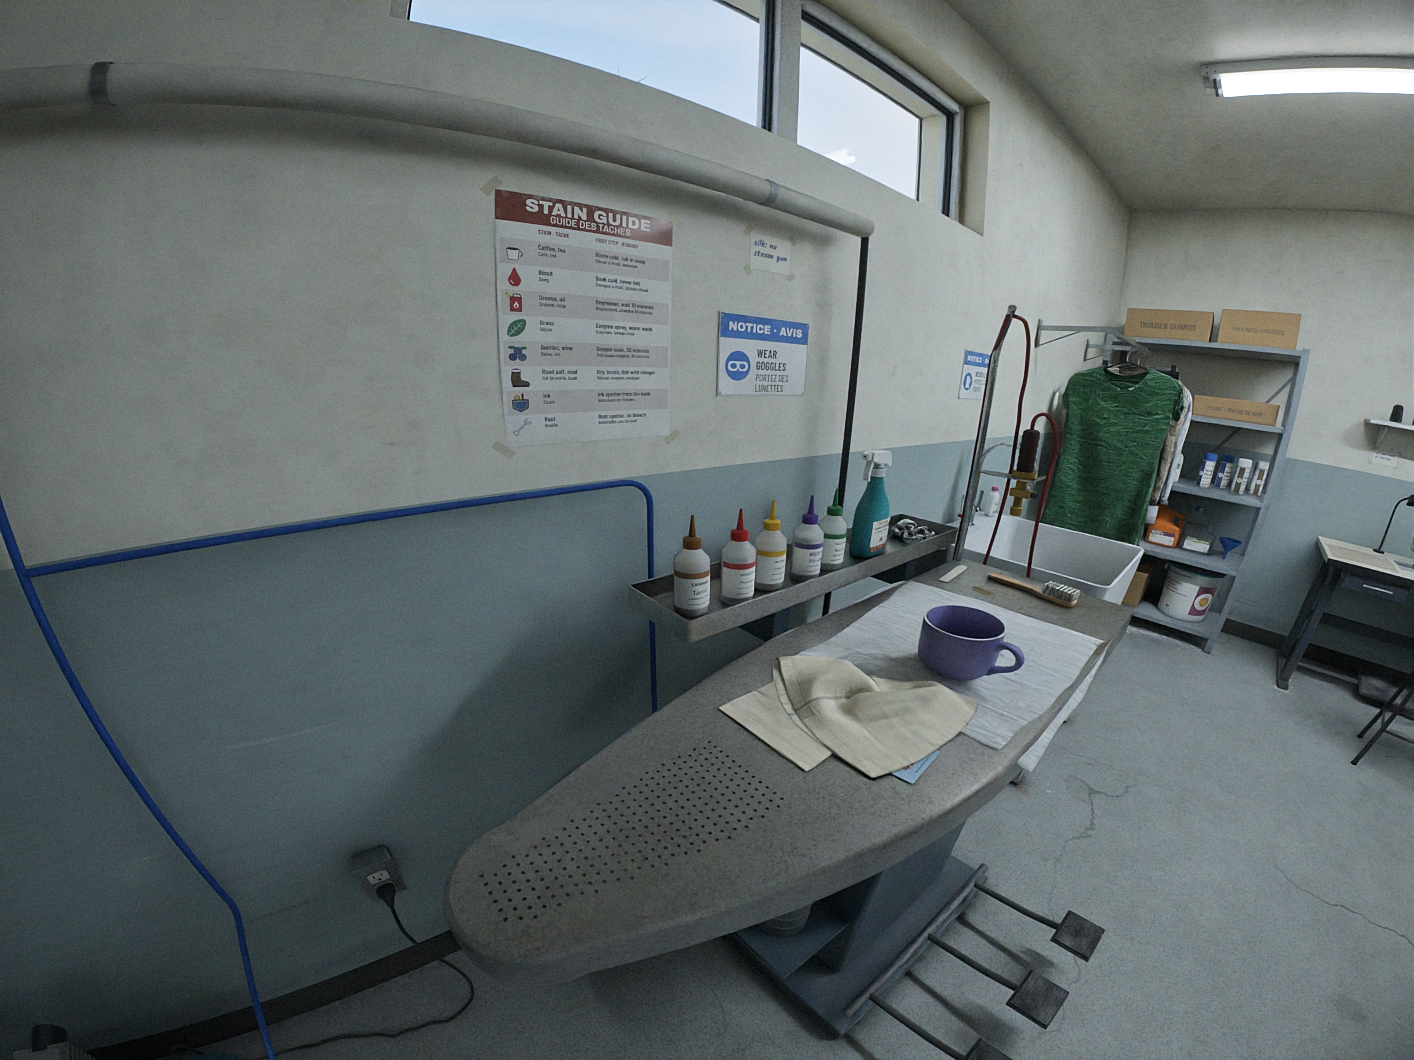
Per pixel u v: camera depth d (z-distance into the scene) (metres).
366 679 0.718
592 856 0.415
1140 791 1.460
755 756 0.553
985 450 1.679
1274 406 1.960
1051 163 1.636
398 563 0.707
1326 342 1.895
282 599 0.616
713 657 1.214
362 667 0.710
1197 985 0.794
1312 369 1.979
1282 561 2.259
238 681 0.599
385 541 0.687
